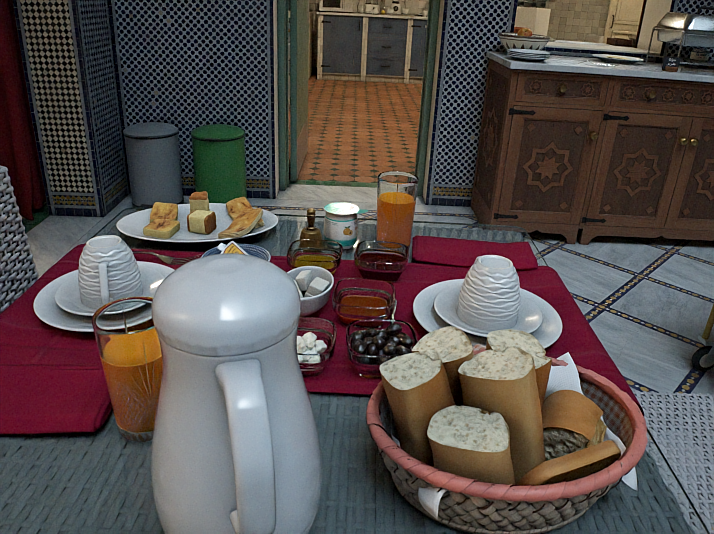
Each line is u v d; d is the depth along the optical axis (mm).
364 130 5292
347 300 807
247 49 3110
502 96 2842
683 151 2826
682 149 2822
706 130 2784
